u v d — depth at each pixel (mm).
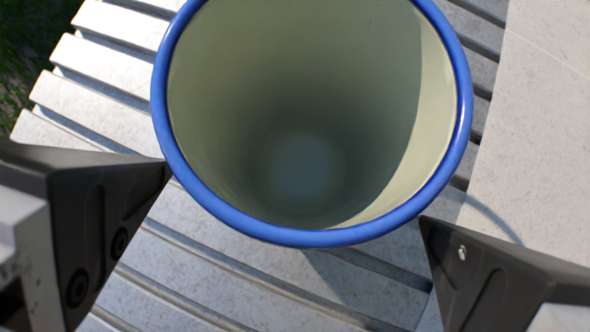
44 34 1066
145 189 83
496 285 59
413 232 216
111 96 248
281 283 223
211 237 217
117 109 233
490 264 62
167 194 222
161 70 82
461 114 79
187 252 217
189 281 212
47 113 247
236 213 76
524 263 53
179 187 224
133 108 234
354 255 225
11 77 1059
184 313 209
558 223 212
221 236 217
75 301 54
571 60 235
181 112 98
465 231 82
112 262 69
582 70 234
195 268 214
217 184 112
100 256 64
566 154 221
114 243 68
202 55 105
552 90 230
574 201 215
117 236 69
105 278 66
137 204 80
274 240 75
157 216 220
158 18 247
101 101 235
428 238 95
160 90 81
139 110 246
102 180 59
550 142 223
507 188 218
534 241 210
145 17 247
